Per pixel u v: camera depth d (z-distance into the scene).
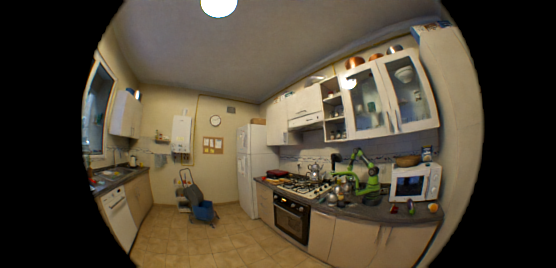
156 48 0.812
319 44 1.347
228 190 2.345
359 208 0.648
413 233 0.200
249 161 1.904
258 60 1.693
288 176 1.849
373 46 0.975
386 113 0.734
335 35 1.144
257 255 0.863
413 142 0.681
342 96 1.086
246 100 3.023
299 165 1.865
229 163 2.500
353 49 1.240
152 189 1.206
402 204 0.448
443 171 0.274
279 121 1.897
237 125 2.777
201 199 1.502
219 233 1.177
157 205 1.162
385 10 0.525
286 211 1.069
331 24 0.983
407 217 0.296
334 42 1.271
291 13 0.889
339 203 0.767
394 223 0.363
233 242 1.047
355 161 1.196
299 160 1.918
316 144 1.685
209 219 1.294
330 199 0.814
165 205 1.300
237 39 1.209
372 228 0.476
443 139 0.334
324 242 0.737
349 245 0.550
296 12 0.873
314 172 1.384
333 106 1.449
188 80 1.893
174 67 1.381
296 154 1.987
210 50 1.294
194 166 1.983
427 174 0.353
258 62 1.743
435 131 0.470
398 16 0.495
